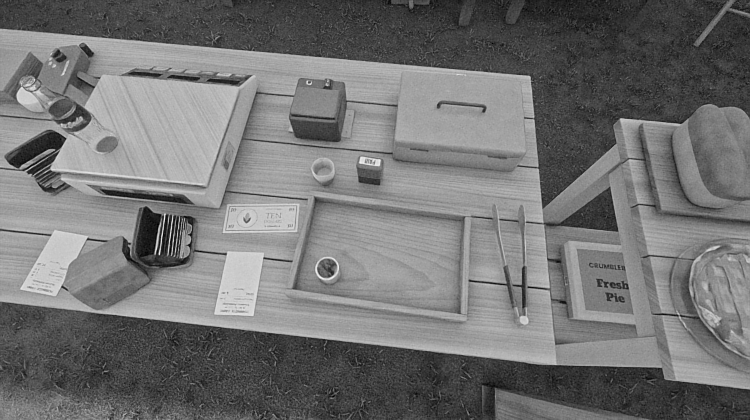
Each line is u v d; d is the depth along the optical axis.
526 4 2.297
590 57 2.113
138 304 0.670
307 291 0.675
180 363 1.410
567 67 2.079
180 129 0.706
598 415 0.682
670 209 0.797
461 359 1.429
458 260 0.703
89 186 0.696
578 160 1.819
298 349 1.437
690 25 2.236
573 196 1.189
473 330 0.658
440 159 0.780
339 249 0.710
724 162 0.720
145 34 2.125
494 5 2.290
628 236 0.915
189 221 0.730
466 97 0.781
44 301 0.670
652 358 0.783
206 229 0.732
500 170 0.800
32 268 0.694
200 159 0.679
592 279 1.232
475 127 0.749
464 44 2.144
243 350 1.433
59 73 0.851
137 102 0.732
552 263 1.329
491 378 1.402
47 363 1.405
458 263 0.701
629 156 0.888
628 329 1.237
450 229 0.730
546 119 1.923
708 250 0.756
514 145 0.732
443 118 0.757
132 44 0.941
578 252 1.271
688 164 0.800
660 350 0.727
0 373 1.388
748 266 0.732
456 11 2.262
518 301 0.681
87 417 1.331
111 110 0.723
